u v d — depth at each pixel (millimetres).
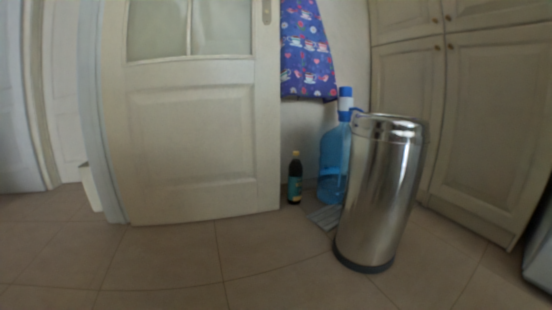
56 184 972
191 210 794
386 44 934
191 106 686
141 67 581
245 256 627
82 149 1076
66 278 351
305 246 673
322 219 836
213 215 834
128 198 686
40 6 584
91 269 432
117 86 566
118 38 513
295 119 1011
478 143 520
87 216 728
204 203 804
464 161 593
